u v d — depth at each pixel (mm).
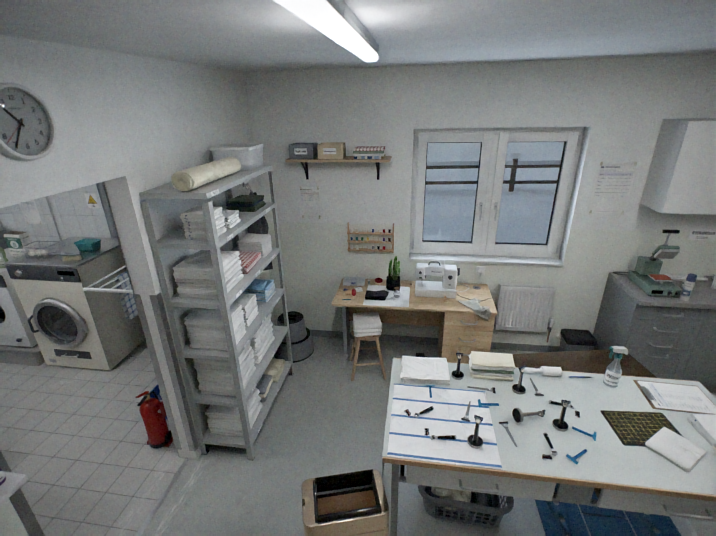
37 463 2846
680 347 3158
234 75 3158
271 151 3575
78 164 1745
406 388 2172
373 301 3436
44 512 2500
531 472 1670
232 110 3149
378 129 3353
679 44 2181
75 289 3458
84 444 2997
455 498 2170
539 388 2149
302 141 3495
